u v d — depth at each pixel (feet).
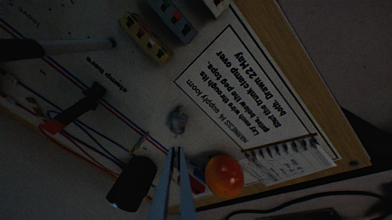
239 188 0.705
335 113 0.602
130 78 0.705
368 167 0.861
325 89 0.558
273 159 0.815
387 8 2.205
